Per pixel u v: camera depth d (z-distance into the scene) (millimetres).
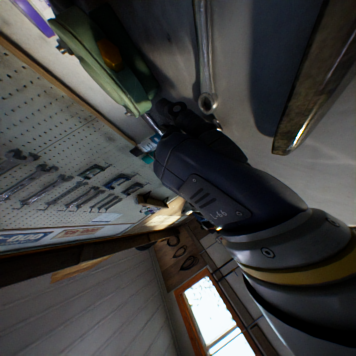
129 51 120
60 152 384
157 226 1710
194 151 53
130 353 1196
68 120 336
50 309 1070
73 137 373
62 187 479
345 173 77
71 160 420
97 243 1056
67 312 1130
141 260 2234
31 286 1108
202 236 2323
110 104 375
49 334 968
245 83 75
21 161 331
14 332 883
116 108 391
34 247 674
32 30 227
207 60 76
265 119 86
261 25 50
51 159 386
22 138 315
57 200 511
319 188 104
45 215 536
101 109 372
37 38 235
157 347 1378
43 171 380
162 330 1544
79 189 528
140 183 728
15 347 843
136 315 1487
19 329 905
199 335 1530
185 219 2431
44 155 368
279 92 66
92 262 1025
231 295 1593
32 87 264
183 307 1731
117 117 412
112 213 810
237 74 74
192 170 54
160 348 1389
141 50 120
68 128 350
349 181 80
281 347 1211
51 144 357
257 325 1352
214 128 64
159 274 2182
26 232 575
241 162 53
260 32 52
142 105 161
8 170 349
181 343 1507
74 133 366
